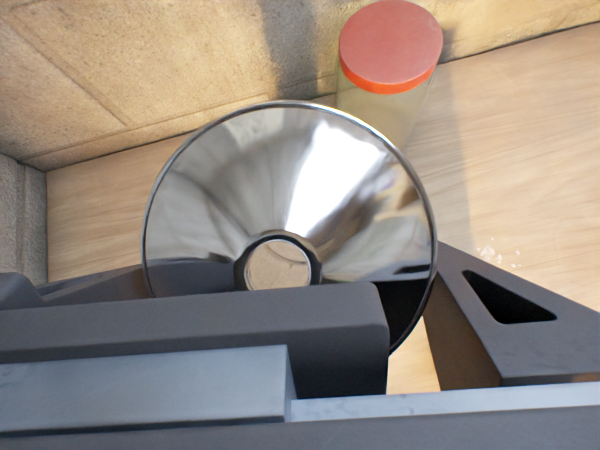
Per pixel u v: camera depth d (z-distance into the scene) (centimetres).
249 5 31.5
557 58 44.0
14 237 41.8
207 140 7.3
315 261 6.1
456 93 44.4
